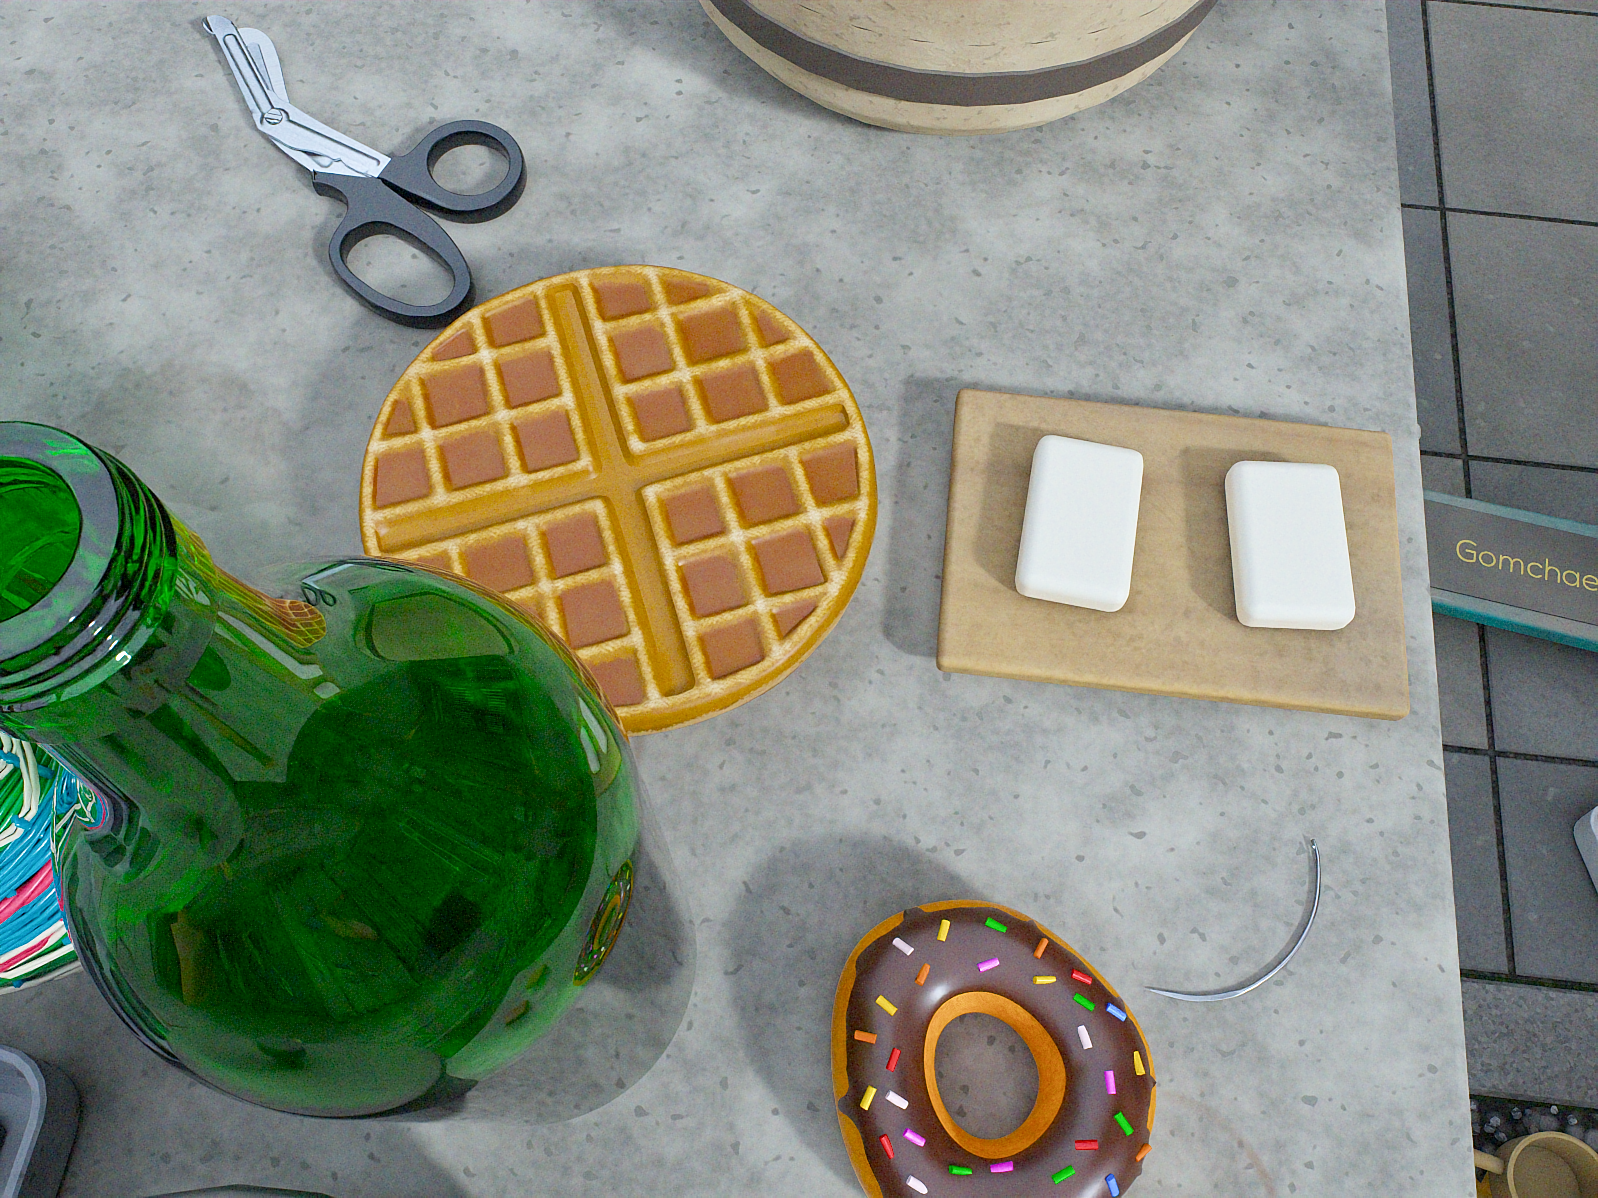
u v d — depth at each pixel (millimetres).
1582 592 1150
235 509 477
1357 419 500
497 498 439
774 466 444
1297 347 511
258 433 489
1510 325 1329
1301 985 421
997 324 513
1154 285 521
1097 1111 367
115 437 488
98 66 554
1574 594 1149
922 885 430
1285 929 427
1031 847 436
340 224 513
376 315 510
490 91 552
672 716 412
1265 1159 401
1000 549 457
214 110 546
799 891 429
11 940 308
